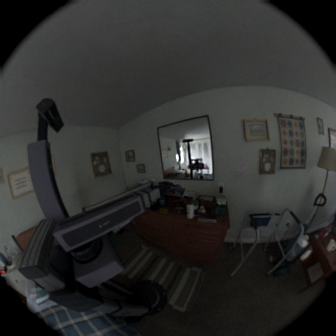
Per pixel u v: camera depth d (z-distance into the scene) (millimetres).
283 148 482
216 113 794
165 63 400
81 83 319
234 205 909
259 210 742
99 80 392
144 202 403
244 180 805
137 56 294
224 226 574
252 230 805
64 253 123
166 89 748
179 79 600
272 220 636
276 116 443
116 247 1119
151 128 1242
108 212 271
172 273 718
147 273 720
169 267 811
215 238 638
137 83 585
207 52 267
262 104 499
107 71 340
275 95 359
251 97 540
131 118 1340
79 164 1035
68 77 186
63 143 772
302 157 327
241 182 827
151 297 350
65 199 792
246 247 784
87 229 199
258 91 466
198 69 459
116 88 569
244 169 784
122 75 438
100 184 1366
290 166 456
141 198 390
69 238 140
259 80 358
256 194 749
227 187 921
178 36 162
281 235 520
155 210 968
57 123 213
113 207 296
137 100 870
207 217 732
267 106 473
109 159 1540
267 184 662
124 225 1720
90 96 521
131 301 262
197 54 301
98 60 209
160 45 231
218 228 606
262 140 604
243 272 454
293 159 419
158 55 316
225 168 893
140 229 1235
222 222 623
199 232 708
